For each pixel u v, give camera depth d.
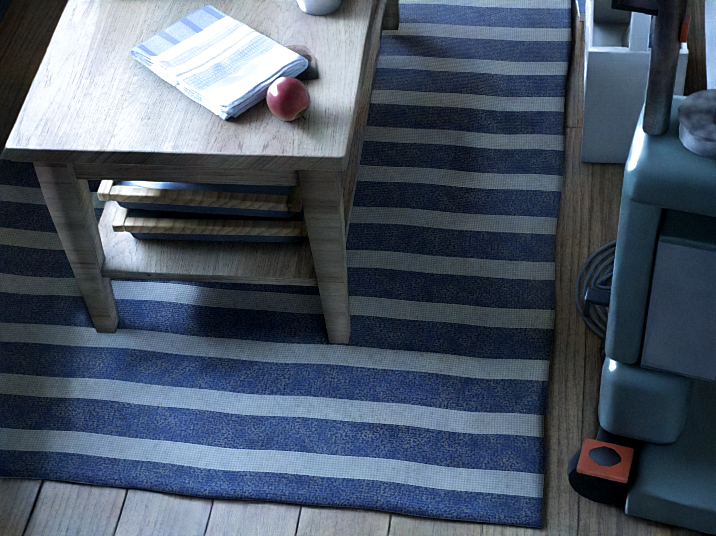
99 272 2.216
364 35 2.109
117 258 2.237
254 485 2.090
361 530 2.032
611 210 2.453
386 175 2.549
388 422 2.158
